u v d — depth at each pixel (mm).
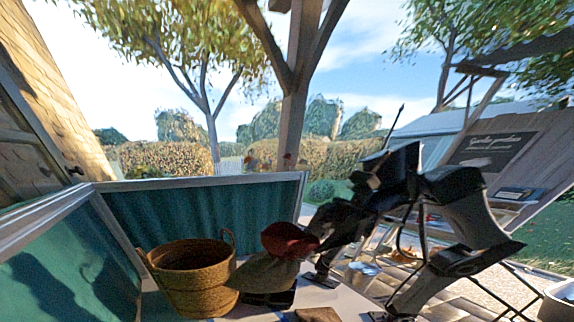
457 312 1761
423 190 318
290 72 1202
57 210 413
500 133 1327
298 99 1295
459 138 1497
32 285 325
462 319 1687
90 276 553
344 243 359
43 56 1856
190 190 831
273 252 339
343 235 357
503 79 1247
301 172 880
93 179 1911
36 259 362
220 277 593
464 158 1516
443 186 308
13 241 263
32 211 322
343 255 2779
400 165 296
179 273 530
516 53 1040
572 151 1132
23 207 348
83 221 621
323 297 854
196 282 565
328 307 790
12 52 1236
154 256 661
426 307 1826
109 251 738
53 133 1375
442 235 1514
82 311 435
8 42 1224
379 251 2169
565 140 1139
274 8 1176
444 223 1562
